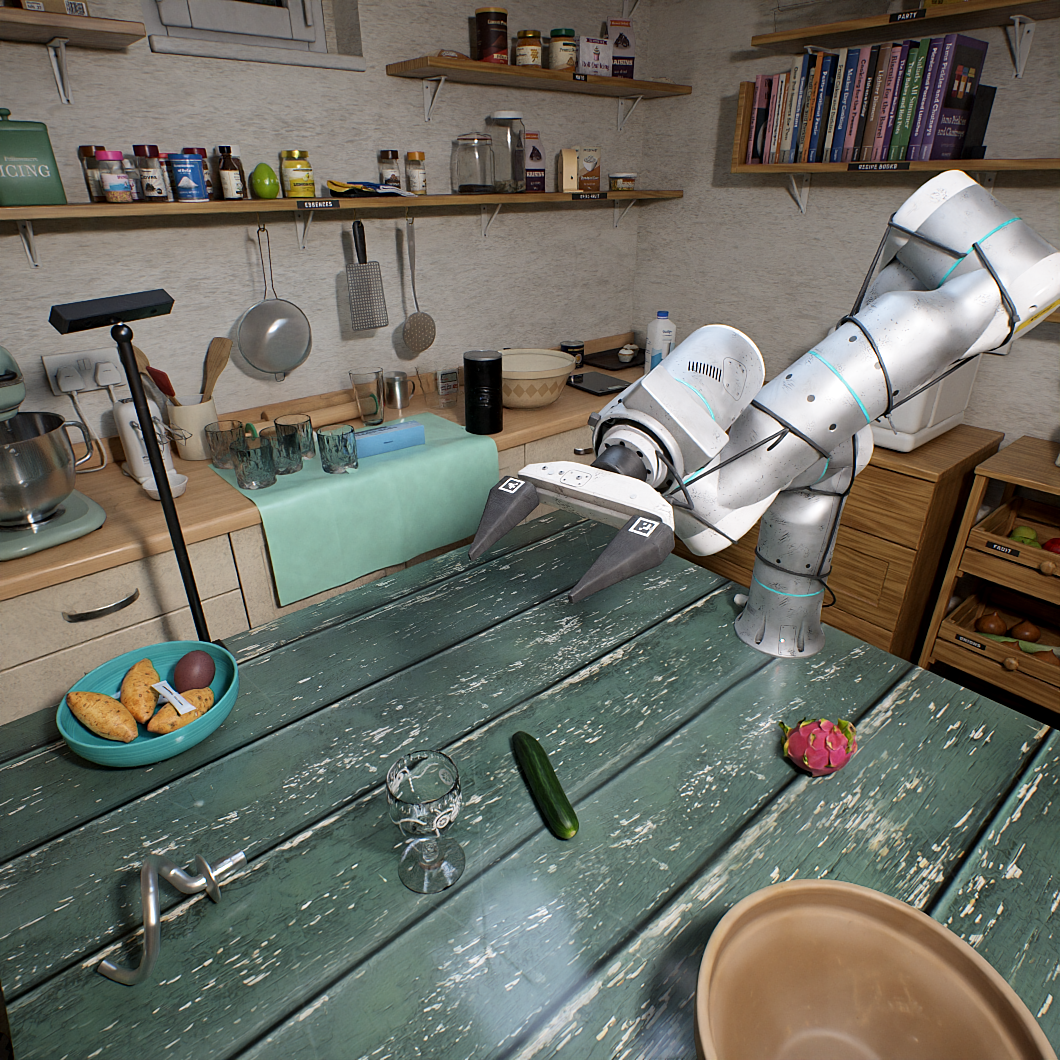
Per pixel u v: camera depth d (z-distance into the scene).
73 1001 0.716
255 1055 0.671
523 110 2.075
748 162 1.966
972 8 1.466
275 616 1.565
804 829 0.899
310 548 1.518
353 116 1.762
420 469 1.650
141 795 0.956
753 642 1.242
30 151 1.256
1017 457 1.673
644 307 2.636
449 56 1.707
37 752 1.029
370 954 0.758
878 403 0.731
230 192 1.496
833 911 0.695
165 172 1.471
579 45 1.964
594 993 0.720
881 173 1.888
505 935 0.776
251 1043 0.680
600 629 1.300
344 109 1.742
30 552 1.226
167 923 0.791
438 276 2.078
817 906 0.696
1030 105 1.611
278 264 1.765
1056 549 1.694
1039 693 1.673
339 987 0.727
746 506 0.781
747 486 0.763
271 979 0.735
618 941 0.769
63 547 1.272
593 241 2.432
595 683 1.161
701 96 2.210
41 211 1.270
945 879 0.834
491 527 0.616
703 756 1.013
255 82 1.595
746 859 0.860
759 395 0.771
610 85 2.012
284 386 1.883
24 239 1.417
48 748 1.036
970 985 0.628
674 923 0.787
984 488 1.645
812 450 0.751
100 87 1.418
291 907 0.807
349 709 1.108
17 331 1.465
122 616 1.339
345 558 1.584
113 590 1.311
